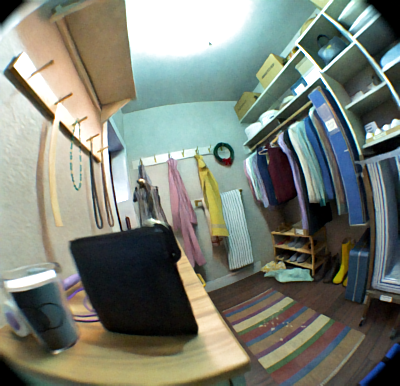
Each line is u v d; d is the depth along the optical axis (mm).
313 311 698
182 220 1625
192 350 86
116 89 748
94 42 359
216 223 1553
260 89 1779
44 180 284
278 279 1384
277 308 957
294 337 556
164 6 531
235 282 1744
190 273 287
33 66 143
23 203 189
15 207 161
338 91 596
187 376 55
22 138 185
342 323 418
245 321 947
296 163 1121
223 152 1992
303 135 956
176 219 1619
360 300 444
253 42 1005
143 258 115
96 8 196
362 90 513
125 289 113
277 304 1012
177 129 1926
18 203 172
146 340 102
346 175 614
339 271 879
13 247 131
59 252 288
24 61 105
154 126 1877
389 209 326
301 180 1103
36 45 123
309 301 839
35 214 227
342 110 547
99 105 785
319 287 933
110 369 54
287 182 1488
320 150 814
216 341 93
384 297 224
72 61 362
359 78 483
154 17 618
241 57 1245
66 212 382
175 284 115
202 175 1747
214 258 1774
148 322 109
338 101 547
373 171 379
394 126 274
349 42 363
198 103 2048
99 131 838
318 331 488
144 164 1767
